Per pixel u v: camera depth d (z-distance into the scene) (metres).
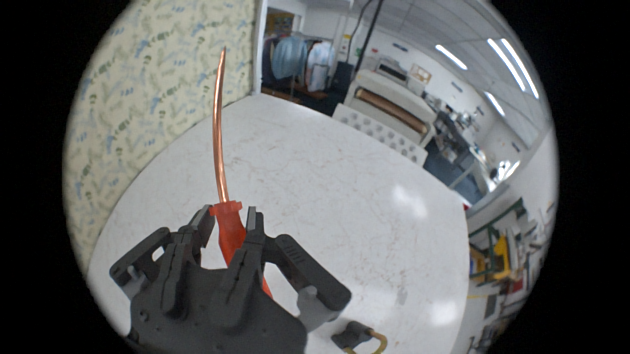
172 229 0.212
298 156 0.420
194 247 0.068
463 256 0.278
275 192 0.334
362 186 0.396
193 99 0.373
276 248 0.080
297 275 0.062
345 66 3.014
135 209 0.187
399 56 3.406
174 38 0.148
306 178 0.377
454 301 0.170
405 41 2.843
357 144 0.517
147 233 0.175
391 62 3.619
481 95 2.120
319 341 0.145
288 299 0.198
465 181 2.466
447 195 0.465
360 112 1.465
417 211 0.377
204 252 0.212
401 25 1.927
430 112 1.167
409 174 0.480
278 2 1.832
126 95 0.109
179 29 0.138
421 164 1.294
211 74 0.375
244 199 0.307
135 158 0.222
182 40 0.179
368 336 0.121
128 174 0.203
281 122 0.513
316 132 0.511
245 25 0.330
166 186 0.265
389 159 0.506
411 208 0.380
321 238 0.287
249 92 0.617
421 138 1.299
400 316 0.178
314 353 0.124
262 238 0.081
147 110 0.209
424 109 1.185
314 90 2.600
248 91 0.624
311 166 0.405
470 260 0.868
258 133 0.453
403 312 0.184
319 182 0.376
